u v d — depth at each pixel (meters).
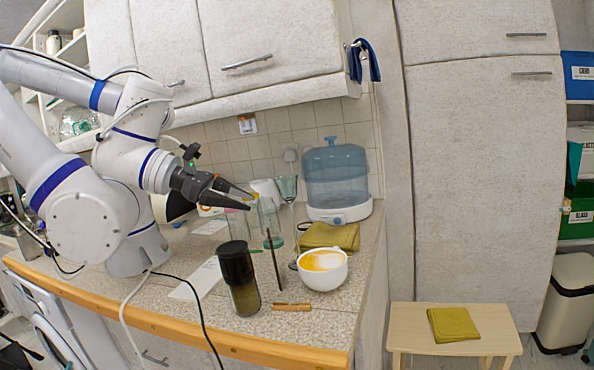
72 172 0.490
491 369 1.055
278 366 0.406
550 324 0.994
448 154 0.986
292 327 0.442
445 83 0.918
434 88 0.937
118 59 0.901
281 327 0.446
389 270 1.097
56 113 1.306
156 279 0.664
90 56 0.953
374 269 0.669
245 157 1.176
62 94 0.572
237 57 0.740
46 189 0.452
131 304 0.561
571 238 1.107
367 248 0.671
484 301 1.086
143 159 0.527
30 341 1.575
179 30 0.779
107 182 0.597
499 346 0.697
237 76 0.757
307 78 0.710
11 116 0.432
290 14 0.655
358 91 0.857
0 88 0.424
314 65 0.674
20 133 0.441
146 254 0.730
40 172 0.452
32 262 0.867
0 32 1.227
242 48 0.727
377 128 0.950
